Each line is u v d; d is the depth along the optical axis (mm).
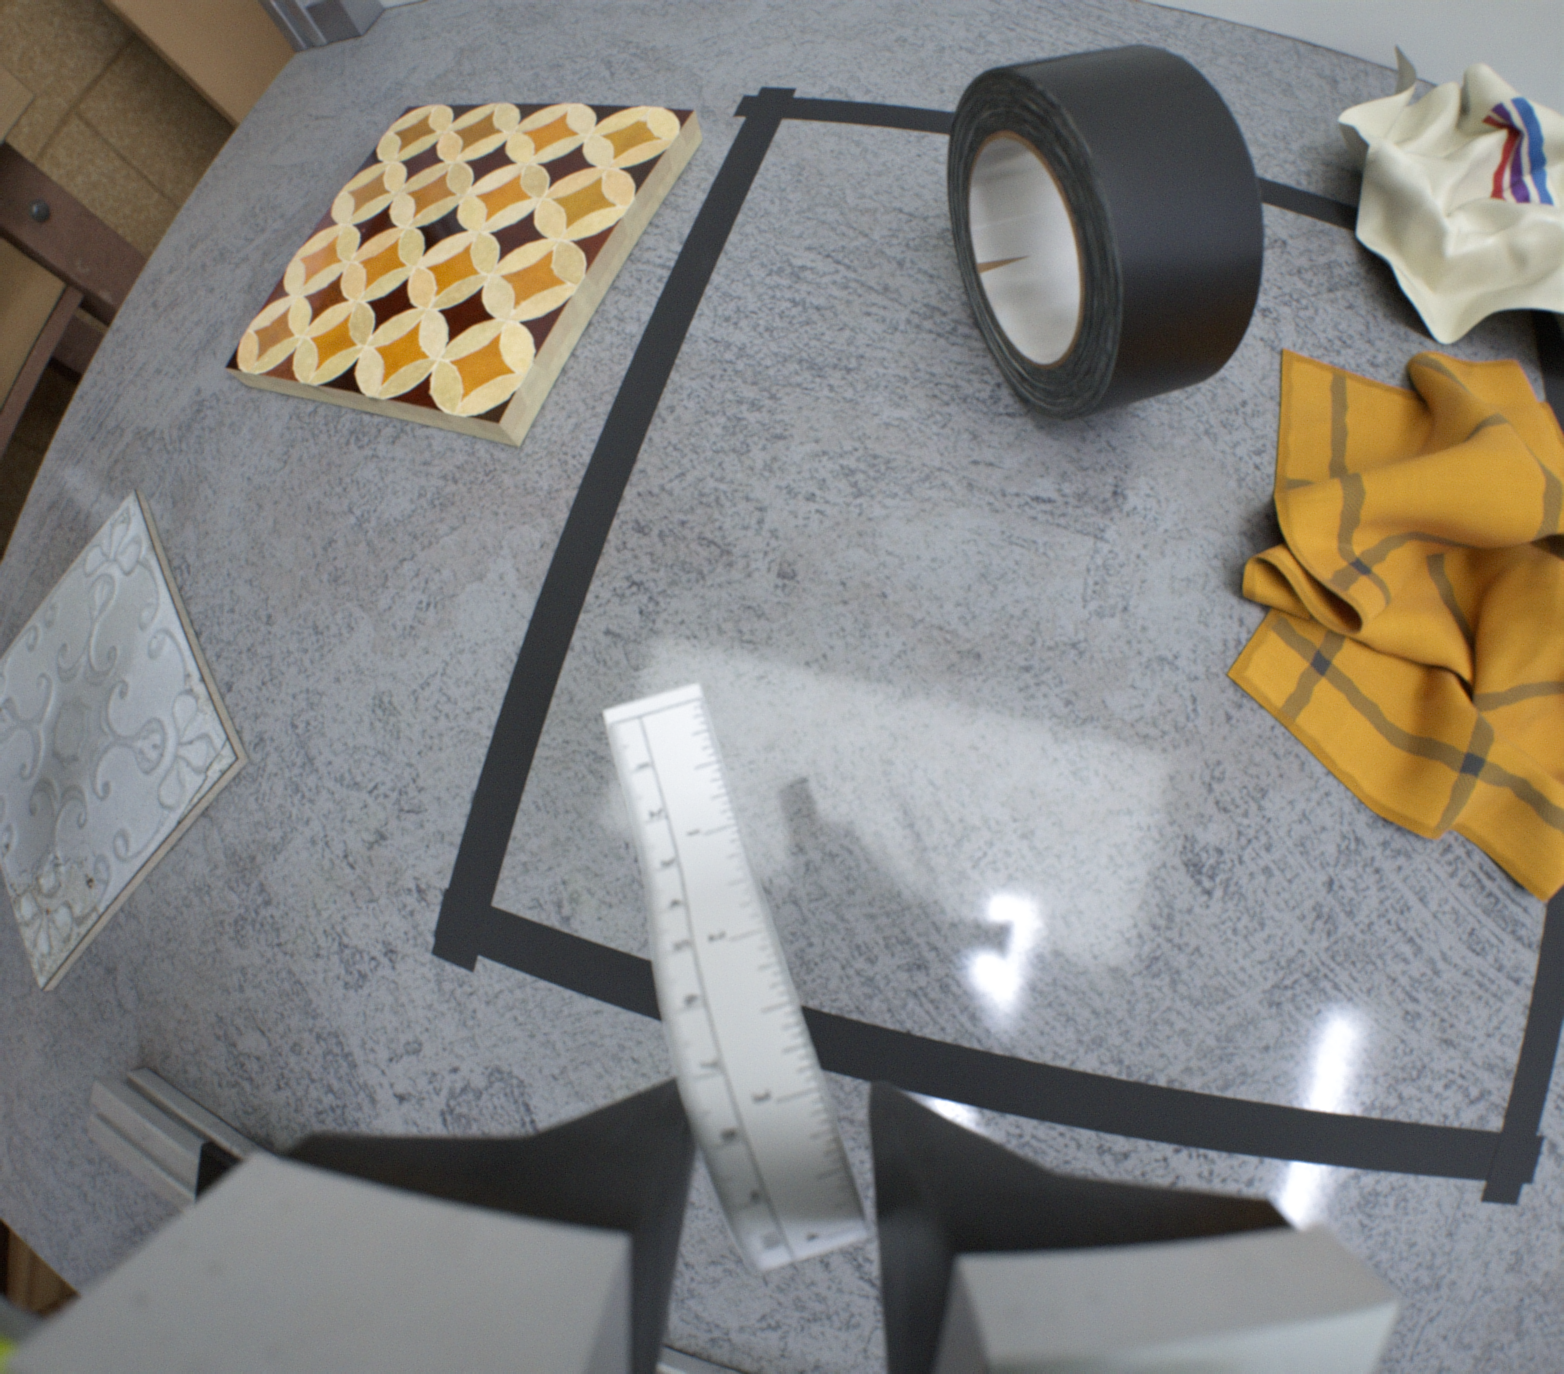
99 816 269
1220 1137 200
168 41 610
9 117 329
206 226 356
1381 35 258
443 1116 233
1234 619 232
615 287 291
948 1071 217
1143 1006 213
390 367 275
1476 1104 187
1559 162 206
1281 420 242
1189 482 243
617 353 283
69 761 277
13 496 693
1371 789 214
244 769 270
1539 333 235
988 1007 220
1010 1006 219
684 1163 84
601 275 281
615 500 269
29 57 499
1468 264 220
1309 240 257
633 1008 233
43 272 436
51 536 321
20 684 293
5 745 288
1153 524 242
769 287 281
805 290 278
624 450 273
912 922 228
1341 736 219
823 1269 208
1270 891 214
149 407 326
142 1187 241
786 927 232
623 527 267
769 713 246
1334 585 206
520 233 281
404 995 243
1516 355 235
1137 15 296
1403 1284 178
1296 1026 204
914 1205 67
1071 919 222
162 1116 224
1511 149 219
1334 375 243
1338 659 223
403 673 267
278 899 257
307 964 250
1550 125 197
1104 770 229
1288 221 260
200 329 332
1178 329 173
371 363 277
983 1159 74
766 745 244
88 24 543
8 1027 266
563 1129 74
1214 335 178
